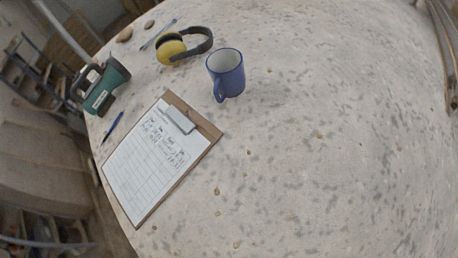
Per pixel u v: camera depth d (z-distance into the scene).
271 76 0.427
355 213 0.254
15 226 0.513
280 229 0.280
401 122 0.294
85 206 1.389
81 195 1.431
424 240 0.141
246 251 0.274
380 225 0.223
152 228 0.320
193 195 0.341
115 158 0.412
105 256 1.246
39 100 1.468
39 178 0.935
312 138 0.342
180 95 0.459
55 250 0.795
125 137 0.433
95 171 1.620
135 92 0.508
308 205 0.288
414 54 0.356
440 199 0.161
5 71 0.741
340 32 0.454
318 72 0.406
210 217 0.317
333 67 0.402
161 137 0.408
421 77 0.317
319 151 0.326
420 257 0.122
